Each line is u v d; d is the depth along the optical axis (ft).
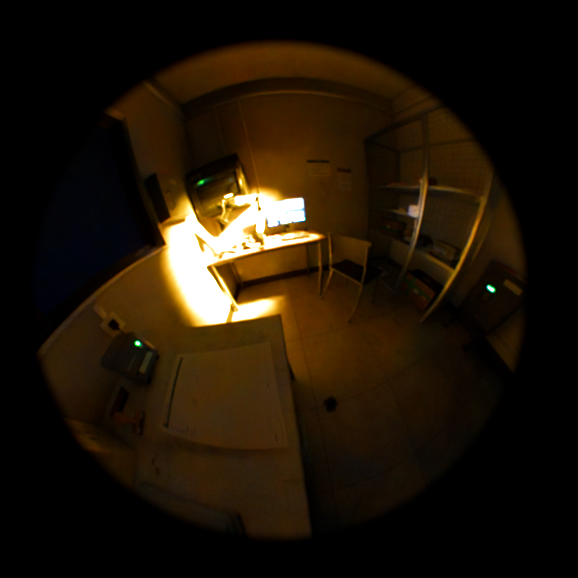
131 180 0.722
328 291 4.778
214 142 2.038
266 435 0.352
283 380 0.600
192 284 2.655
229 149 2.355
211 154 2.339
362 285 2.620
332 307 4.068
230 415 0.446
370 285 4.487
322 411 1.740
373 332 2.885
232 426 0.393
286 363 0.686
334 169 3.044
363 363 2.323
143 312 1.211
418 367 1.558
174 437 0.266
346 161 2.755
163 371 0.667
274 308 4.623
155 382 0.570
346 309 3.844
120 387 0.398
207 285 3.350
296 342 3.316
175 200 1.657
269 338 0.860
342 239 2.555
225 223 2.817
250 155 2.639
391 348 2.308
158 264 1.635
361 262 2.378
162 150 0.996
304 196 3.814
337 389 2.046
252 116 1.547
